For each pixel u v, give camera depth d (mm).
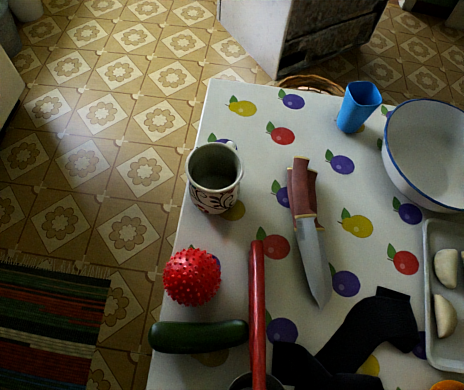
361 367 489
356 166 655
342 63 1898
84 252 1295
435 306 528
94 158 1491
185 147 1551
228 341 459
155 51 1832
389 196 629
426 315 517
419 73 1921
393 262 569
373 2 1640
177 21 1966
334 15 1562
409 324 508
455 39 2127
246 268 548
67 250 1293
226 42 1905
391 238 590
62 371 1093
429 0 2135
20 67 1722
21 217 1339
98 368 1112
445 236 597
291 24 1451
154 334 442
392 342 500
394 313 520
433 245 587
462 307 538
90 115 1600
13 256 1263
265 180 625
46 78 1694
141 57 1803
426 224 591
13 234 1303
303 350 487
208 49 1867
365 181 641
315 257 533
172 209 1406
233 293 528
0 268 1234
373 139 690
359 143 682
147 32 1903
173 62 1800
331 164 653
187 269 455
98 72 1733
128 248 1316
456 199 618
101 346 1146
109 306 1211
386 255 574
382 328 508
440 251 576
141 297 1235
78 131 1552
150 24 1939
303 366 481
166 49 1845
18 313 1165
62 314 1179
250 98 715
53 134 1535
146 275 1274
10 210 1348
